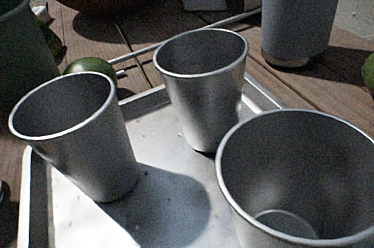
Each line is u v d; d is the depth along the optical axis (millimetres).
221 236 193
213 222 202
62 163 177
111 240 205
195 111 204
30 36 313
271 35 307
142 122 299
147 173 246
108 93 206
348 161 133
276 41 306
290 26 284
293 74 321
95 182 200
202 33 225
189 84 183
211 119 210
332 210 155
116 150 193
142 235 204
